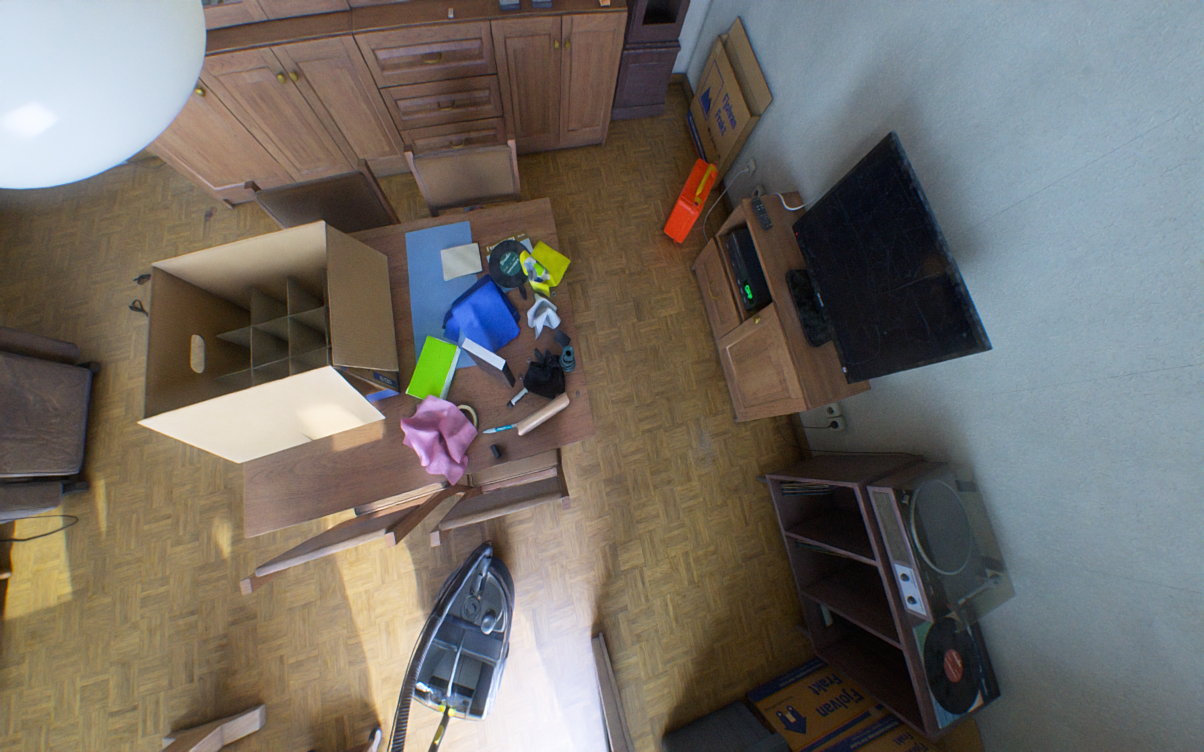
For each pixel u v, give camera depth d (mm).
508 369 792
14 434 1116
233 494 1440
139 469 1414
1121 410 698
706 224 2047
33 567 1279
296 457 834
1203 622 605
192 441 630
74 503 1351
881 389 1297
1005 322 891
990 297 916
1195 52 517
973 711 981
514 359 954
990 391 951
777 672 1530
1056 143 732
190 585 1344
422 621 1420
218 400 576
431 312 956
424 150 1761
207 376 695
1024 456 893
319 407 682
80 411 1329
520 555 1522
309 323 808
